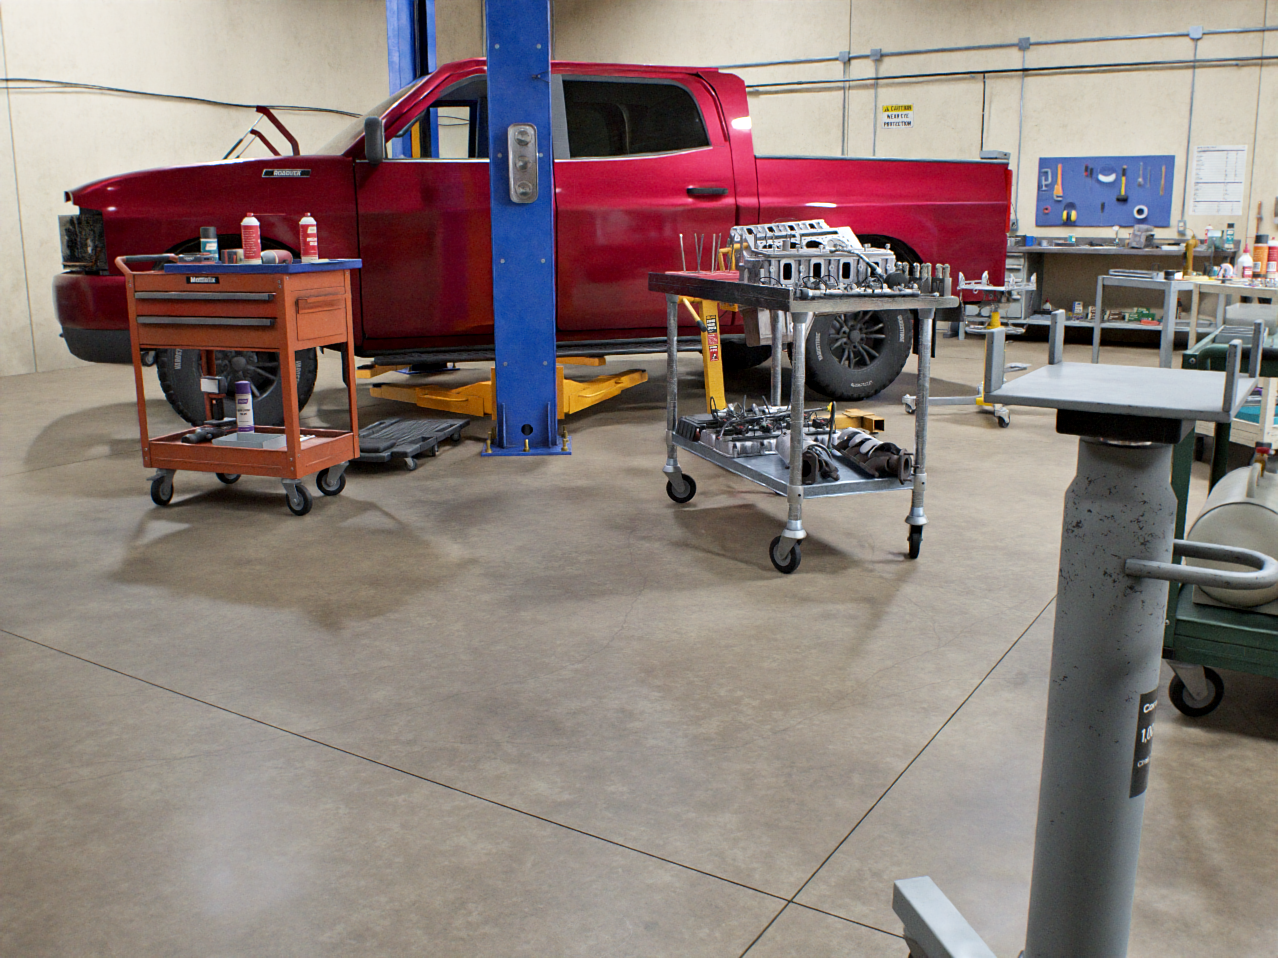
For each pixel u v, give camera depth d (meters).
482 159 6.306
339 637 3.232
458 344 6.495
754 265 3.851
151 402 7.524
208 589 3.658
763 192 6.847
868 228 7.095
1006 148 11.254
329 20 11.279
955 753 2.506
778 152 12.560
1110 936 1.247
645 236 6.647
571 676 2.951
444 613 3.430
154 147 9.827
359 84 11.712
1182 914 1.902
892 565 3.881
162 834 2.179
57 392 8.021
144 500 4.843
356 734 2.617
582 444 6.009
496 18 5.435
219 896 1.976
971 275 7.462
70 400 7.644
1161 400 1.052
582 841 2.160
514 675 2.959
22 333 9.028
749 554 4.020
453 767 2.458
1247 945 1.812
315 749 2.541
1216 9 10.033
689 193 6.670
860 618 3.367
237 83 10.464
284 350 4.396
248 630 3.288
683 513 4.587
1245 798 2.285
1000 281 7.562
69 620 3.368
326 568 3.879
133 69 9.565
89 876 2.032
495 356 5.783
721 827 2.208
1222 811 2.236
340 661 3.055
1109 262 10.937
